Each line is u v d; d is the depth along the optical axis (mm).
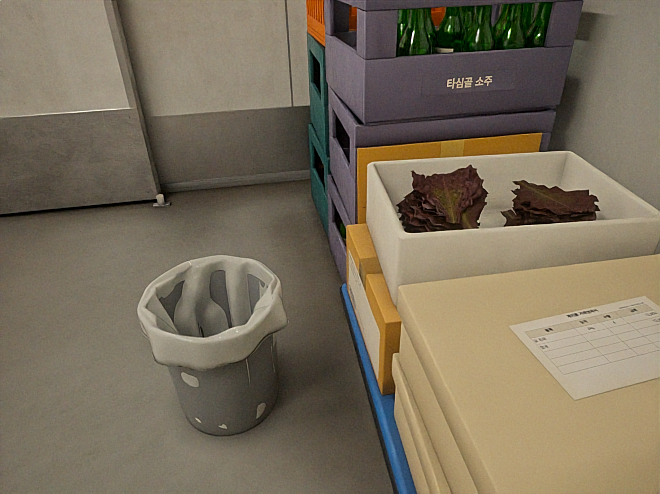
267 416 960
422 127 962
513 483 384
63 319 1229
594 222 675
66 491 834
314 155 1646
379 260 821
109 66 1517
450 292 598
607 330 533
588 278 617
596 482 384
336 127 1294
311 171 1708
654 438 416
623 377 475
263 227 1615
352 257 921
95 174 1688
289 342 1139
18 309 1268
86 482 848
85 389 1029
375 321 763
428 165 890
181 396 891
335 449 893
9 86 1495
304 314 1226
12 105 1525
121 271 1409
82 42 1469
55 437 928
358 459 875
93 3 1421
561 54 943
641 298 579
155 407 985
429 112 946
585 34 1006
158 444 910
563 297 585
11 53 1450
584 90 1029
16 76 1484
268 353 879
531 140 1003
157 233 1596
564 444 413
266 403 935
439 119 963
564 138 1112
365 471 854
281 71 1709
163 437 923
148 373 1065
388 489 825
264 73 1702
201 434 927
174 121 1730
